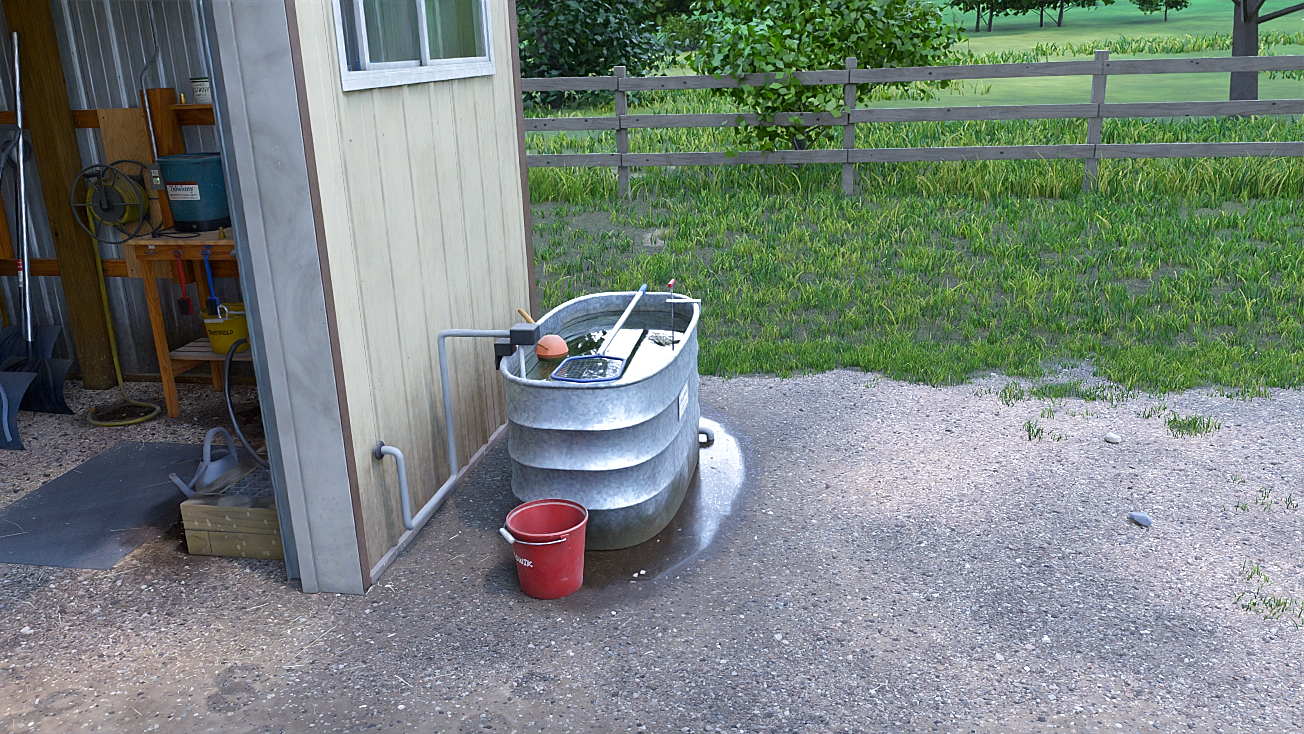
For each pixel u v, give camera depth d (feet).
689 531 11.565
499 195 14.502
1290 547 10.747
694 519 11.850
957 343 17.772
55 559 11.482
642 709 8.535
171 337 17.525
